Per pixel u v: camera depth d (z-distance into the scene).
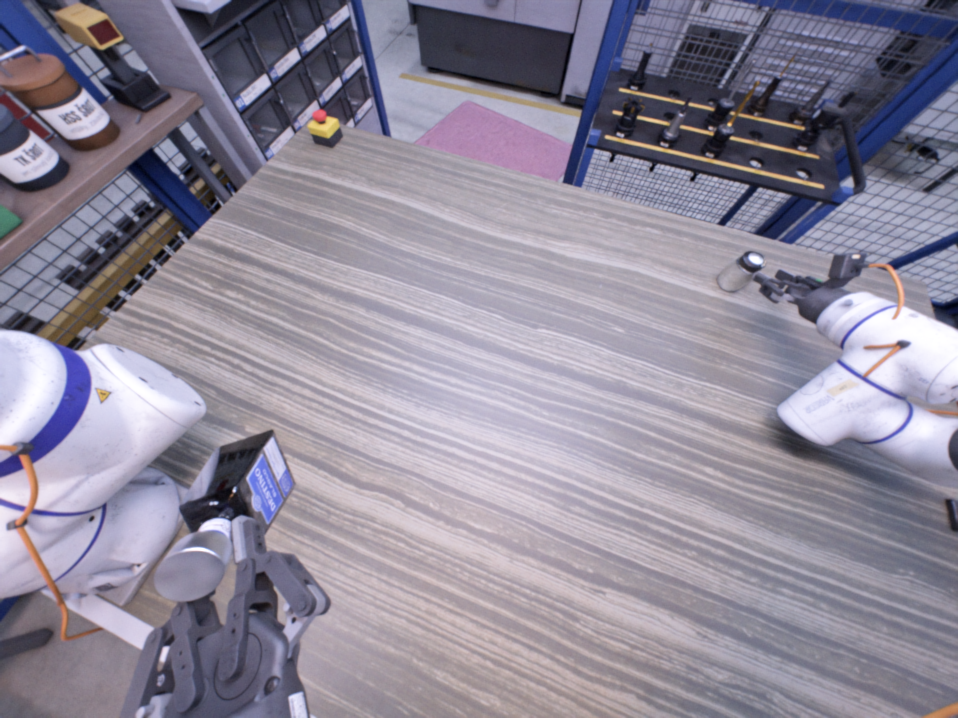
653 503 0.614
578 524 0.597
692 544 0.587
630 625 0.536
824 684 0.508
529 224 0.908
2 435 0.305
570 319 0.781
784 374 0.732
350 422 0.667
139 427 0.418
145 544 0.522
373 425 0.665
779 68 1.952
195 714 0.192
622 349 0.750
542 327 0.770
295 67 1.177
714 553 0.581
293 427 0.660
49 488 0.377
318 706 0.487
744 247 0.889
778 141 1.037
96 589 0.497
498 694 0.497
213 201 1.487
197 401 0.506
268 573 0.231
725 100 1.008
